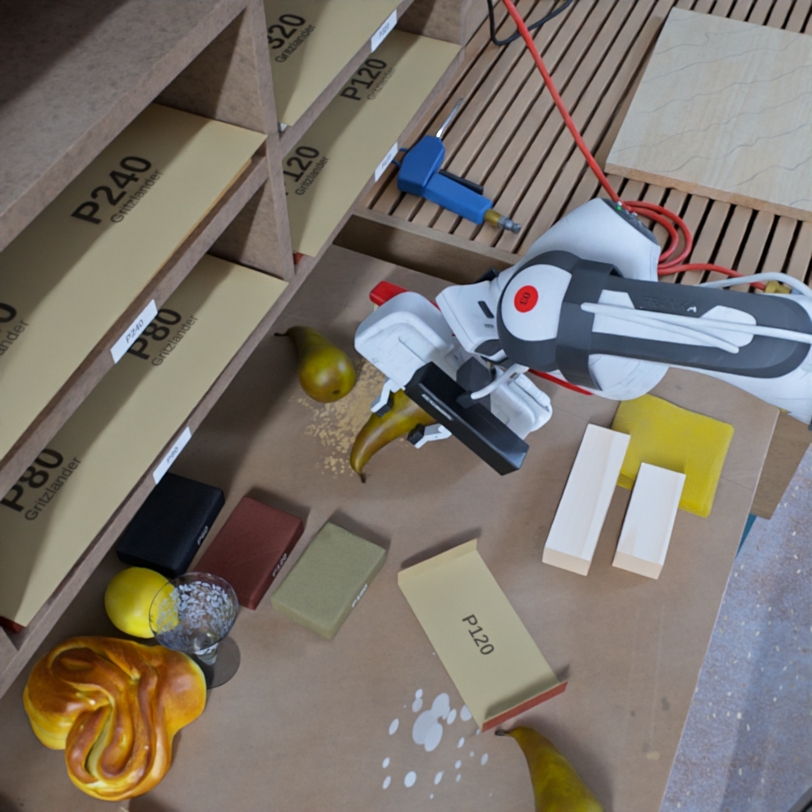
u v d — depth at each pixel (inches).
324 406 45.22
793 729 70.67
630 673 37.74
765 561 78.63
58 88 19.08
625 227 36.00
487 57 61.23
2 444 18.69
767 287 48.47
